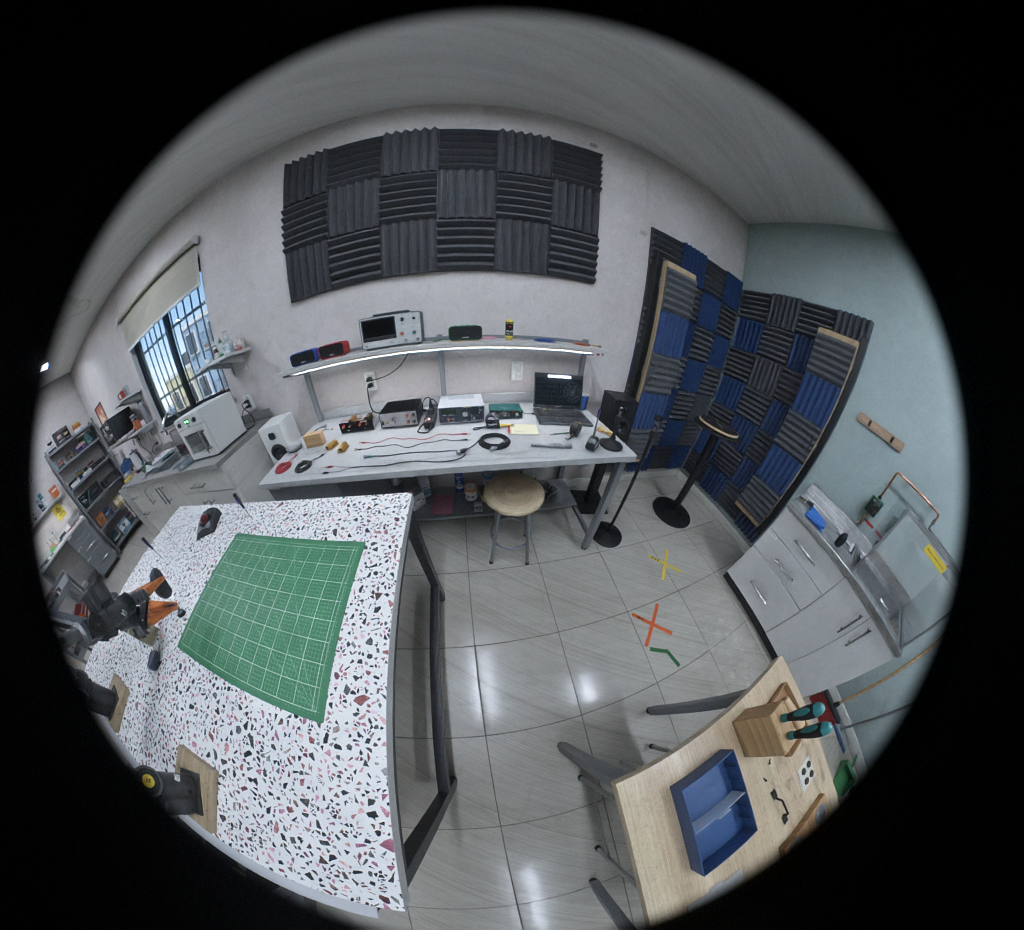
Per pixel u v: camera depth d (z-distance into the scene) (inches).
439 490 66.62
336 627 14.35
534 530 63.60
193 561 14.25
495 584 50.47
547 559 56.04
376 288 34.97
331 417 49.29
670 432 69.09
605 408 52.87
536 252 33.88
